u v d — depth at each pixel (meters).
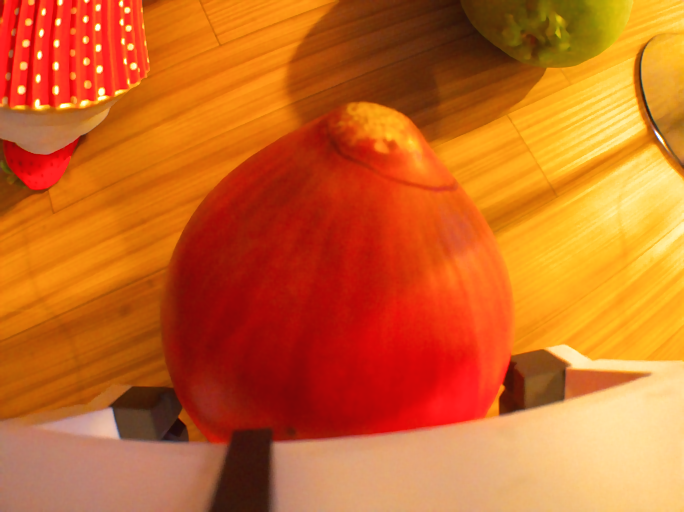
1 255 0.141
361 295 0.068
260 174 0.080
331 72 0.163
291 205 0.074
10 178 0.142
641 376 0.067
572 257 0.145
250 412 0.069
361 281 0.069
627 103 0.164
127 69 0.129
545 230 0.148
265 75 0.162
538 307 0.140
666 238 0.147
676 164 0.157
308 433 0.068
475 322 0.073
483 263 0.078
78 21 0.107
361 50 0.166
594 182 0.153
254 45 0.166
